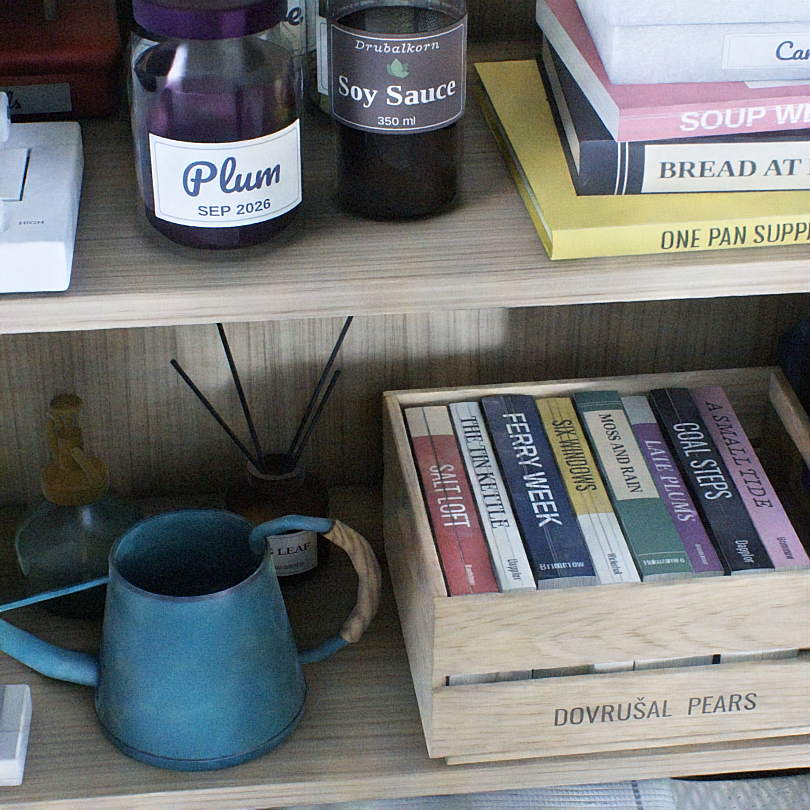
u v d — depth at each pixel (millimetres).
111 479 1247
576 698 1031
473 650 1002
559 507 1054
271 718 1045
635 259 880
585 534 1038
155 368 1202
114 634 1025
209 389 1215
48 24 999
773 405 1168
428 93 868
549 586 1005
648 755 1055
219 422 1109
